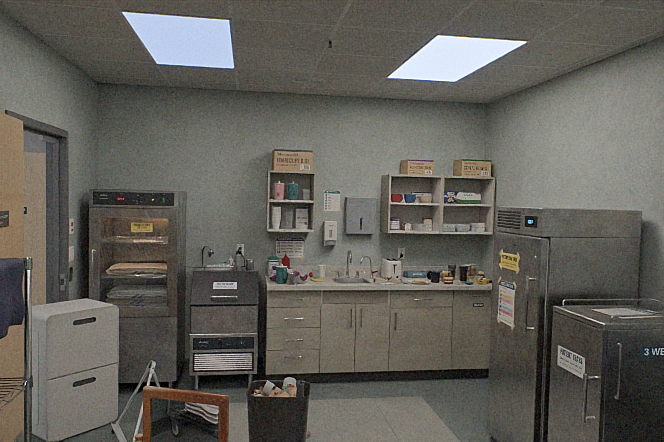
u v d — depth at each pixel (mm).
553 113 4364
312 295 4813
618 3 2721
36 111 3545
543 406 3268
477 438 3865
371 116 5402
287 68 4260
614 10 2821
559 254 3229
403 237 5520
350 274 5432
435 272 5106
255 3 2833
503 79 4468
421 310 4980
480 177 5285
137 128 5062
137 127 5062
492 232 5335
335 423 4061
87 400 3804
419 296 4969
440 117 5514
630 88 3493
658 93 3255
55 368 3609
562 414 2926
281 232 5323
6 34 3095
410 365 4991
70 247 4251
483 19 3001
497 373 3723
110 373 3936
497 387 3721
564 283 3244
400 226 5487
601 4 2740
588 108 3918
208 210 5203
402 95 5258
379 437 3842
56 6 2961
